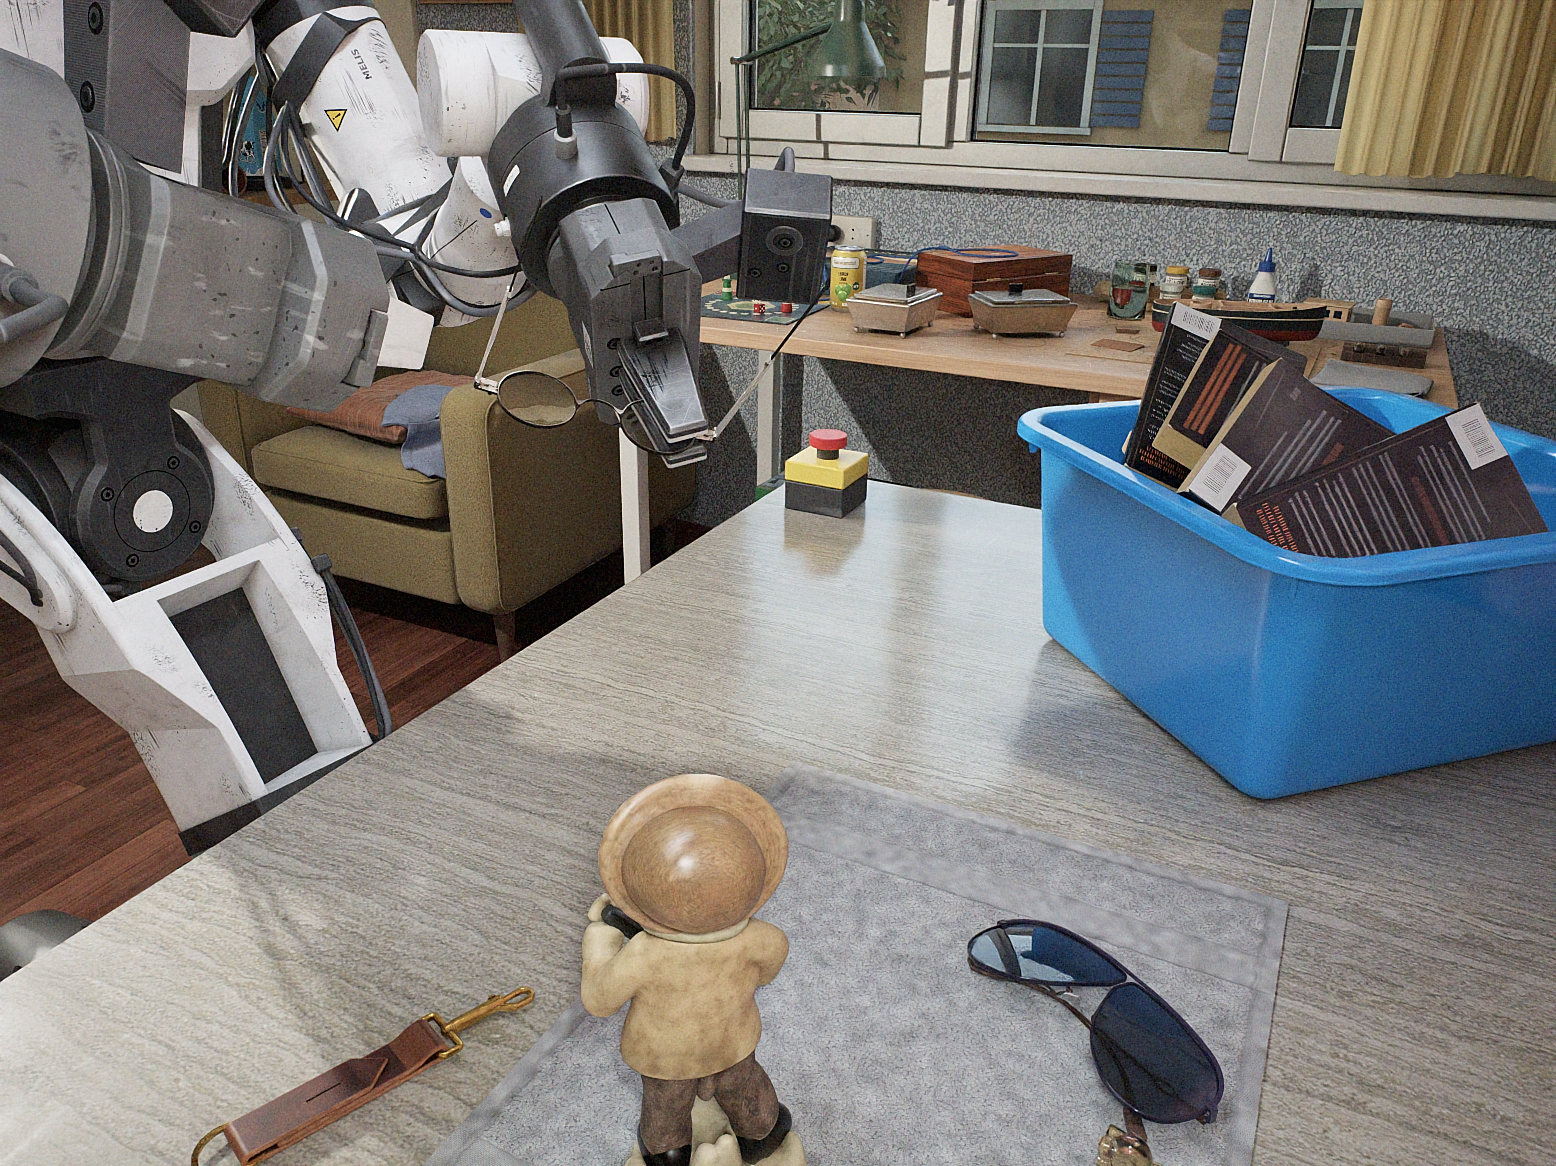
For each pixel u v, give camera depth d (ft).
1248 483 2.406
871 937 2.030
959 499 4.198
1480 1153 1.658
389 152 2.829
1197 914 2.103
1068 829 2.358
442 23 9.405
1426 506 2.353
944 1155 1.622
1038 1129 1.665
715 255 1.990
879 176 8.062
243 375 1.108
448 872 2.195
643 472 7.403
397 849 2.256
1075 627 2.968
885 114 8.292
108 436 2.524
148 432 2.606
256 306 1.088
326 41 2.751
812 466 3.966
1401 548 2.335
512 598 7.633
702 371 9.468
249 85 10.037
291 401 1.134
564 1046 1.790
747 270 2.043
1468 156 6.595
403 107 2.850
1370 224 7.025
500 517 7.379
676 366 1.823
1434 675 2.387
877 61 6.895
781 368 9.137
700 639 3.119
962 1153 1.625
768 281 2.064
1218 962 1.989
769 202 1.936
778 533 3.852
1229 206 7.331
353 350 1.122
